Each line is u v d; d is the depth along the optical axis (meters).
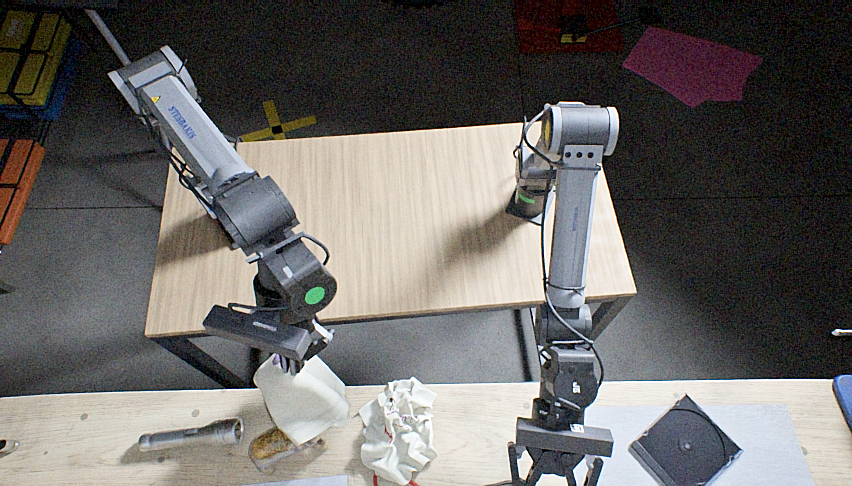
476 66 2.547
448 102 2.452
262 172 1.158
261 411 0.976
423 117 2.414
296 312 0.619
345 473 0.931
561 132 0.704
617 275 1.053
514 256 1.071
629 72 2.530
